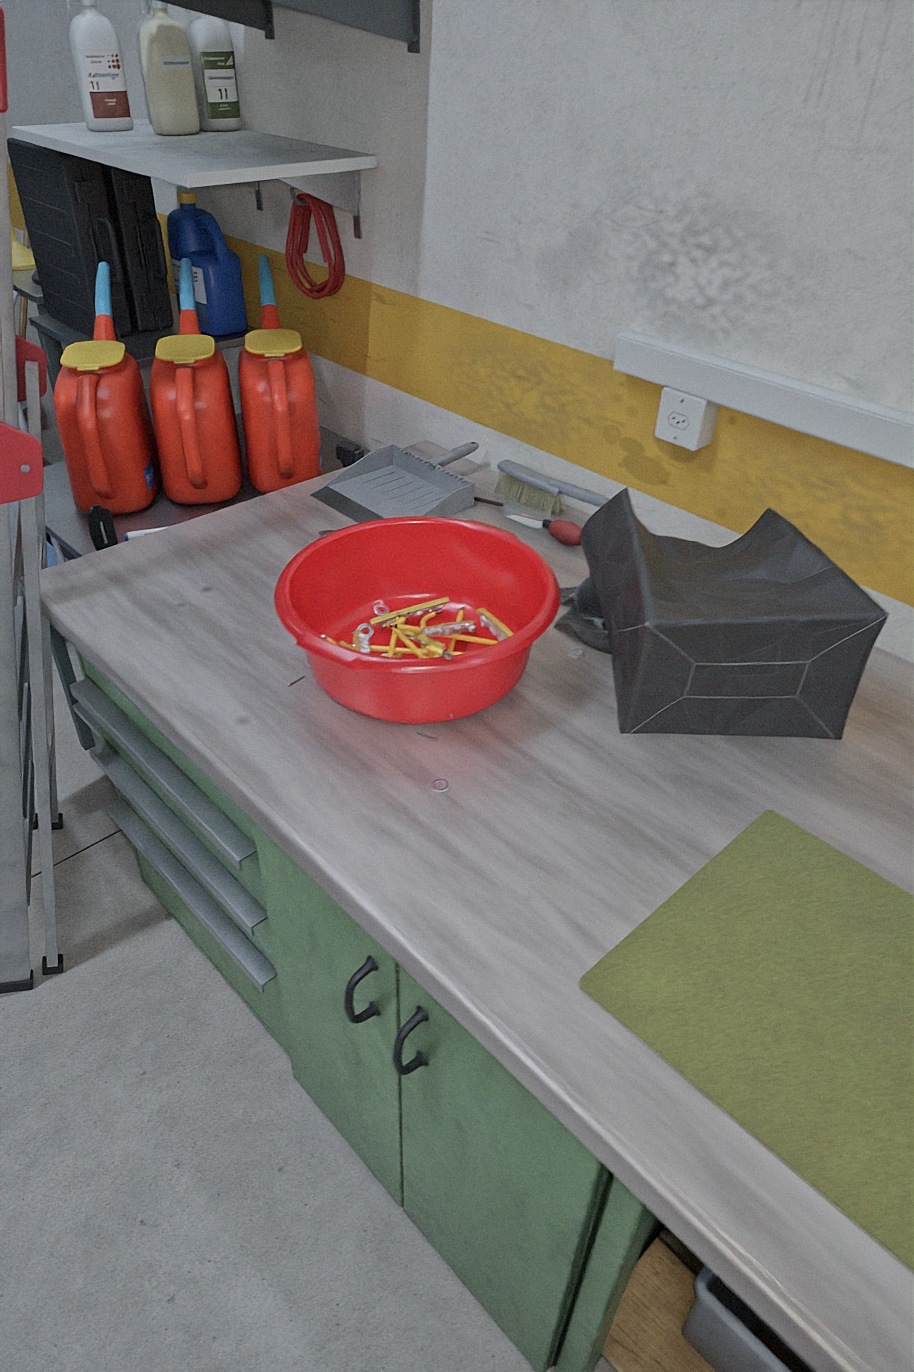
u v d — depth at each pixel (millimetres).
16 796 1579
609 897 988
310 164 1667
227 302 2193
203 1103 1671
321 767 1140
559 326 1601
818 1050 847
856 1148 775
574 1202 955
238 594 1458
